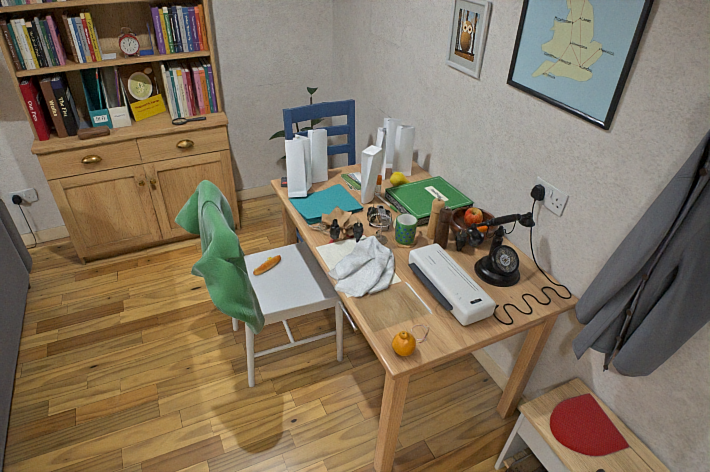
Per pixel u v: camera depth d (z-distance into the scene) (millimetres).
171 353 2184
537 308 1475
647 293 1127
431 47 1982
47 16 2026
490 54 1660
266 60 2834
